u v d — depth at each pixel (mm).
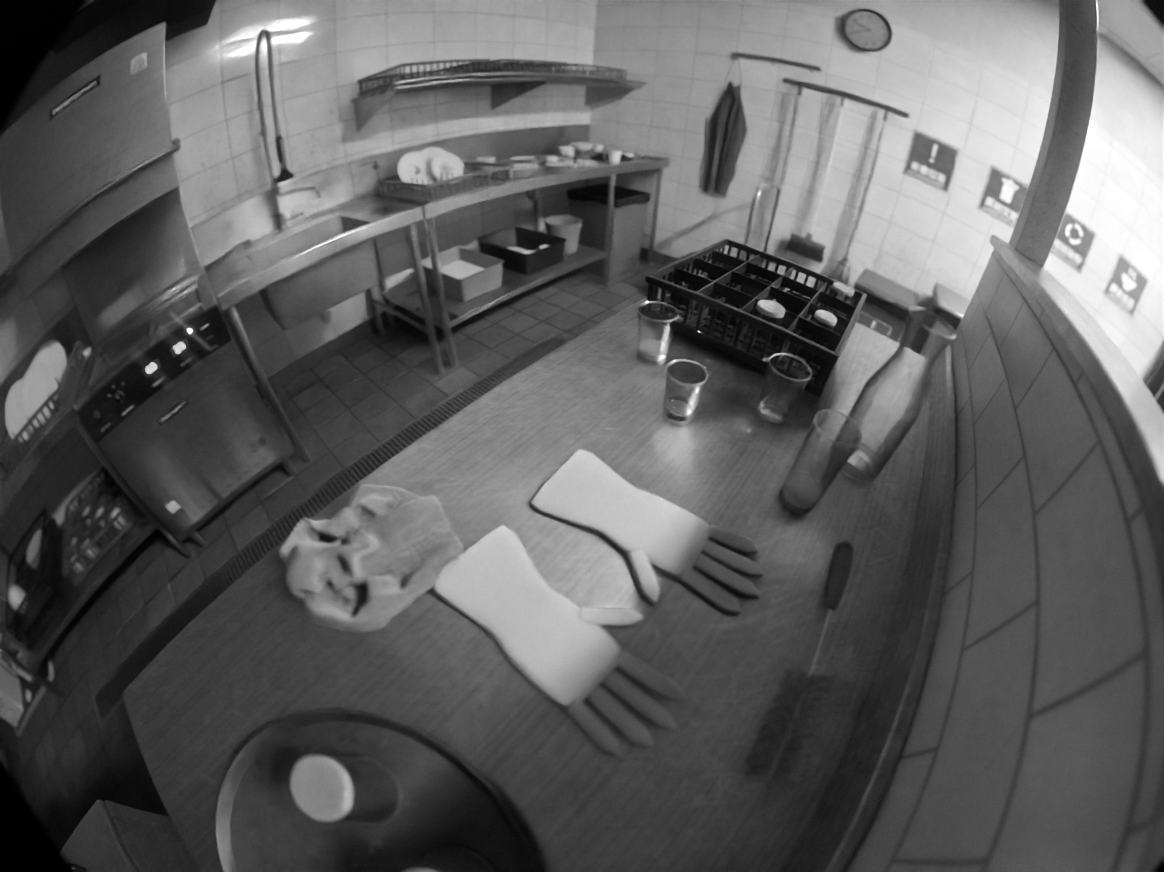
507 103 2159
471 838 251
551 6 1827
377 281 1565
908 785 210
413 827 248
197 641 317
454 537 474
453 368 2130
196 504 1114
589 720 340
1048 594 189
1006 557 275
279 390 1945
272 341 1792
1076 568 168
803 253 2451
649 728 346
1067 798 65
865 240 2185
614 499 521
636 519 503
